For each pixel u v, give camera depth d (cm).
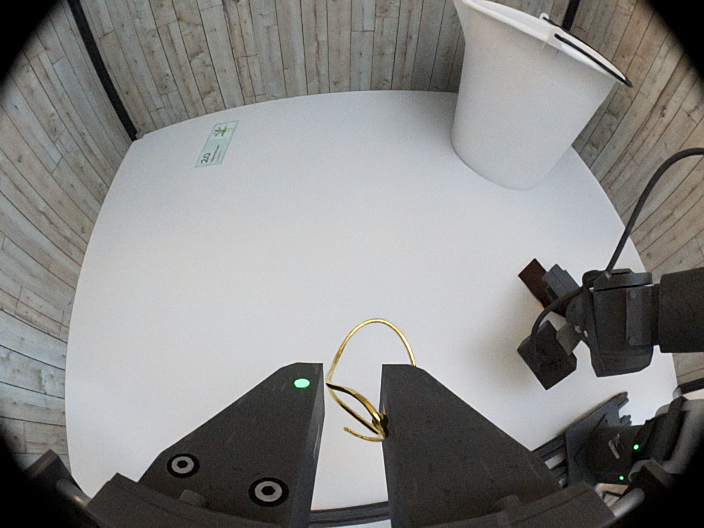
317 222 42.1
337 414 29.4
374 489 24.8
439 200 44.7
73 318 32.4
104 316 33.3
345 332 34.3
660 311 9.8
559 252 40.5
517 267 38.9
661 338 9.5
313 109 57.5
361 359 32.7
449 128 55.2
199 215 42.8
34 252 24.4
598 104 26.0
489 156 43.1
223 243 40.2
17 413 13.4
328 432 28.3
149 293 35.8
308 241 40.5
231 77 51.8
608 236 42.8
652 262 36.6
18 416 13.4
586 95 24.3
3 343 14.8
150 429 26.2
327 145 50.9
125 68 38.7
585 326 18.7
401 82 61.0
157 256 38.9
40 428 16.8
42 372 21.8
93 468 20.6
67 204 33.3
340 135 52.5
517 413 28.6
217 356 32.1
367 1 40.9
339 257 39.3
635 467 12.0
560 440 24.3
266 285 37.1
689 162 21.8
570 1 32.6
